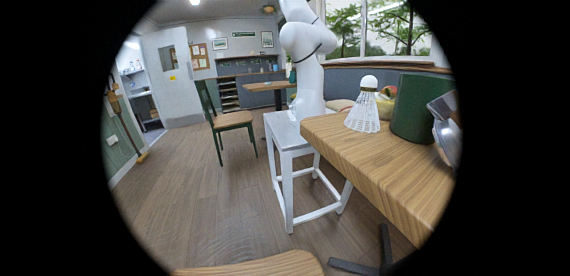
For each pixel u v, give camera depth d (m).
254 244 0.608
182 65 2.058
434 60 0.609
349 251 0.529
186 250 0.540
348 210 0.753
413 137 0.139
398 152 0.130
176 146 1.695
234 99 3.422
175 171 1.185
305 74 0.449
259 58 3.228
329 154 0.162
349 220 0.689
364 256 0.489
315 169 0.969
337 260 0.480
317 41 0.393
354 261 0.479
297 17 0.407
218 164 1.293
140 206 0.755
